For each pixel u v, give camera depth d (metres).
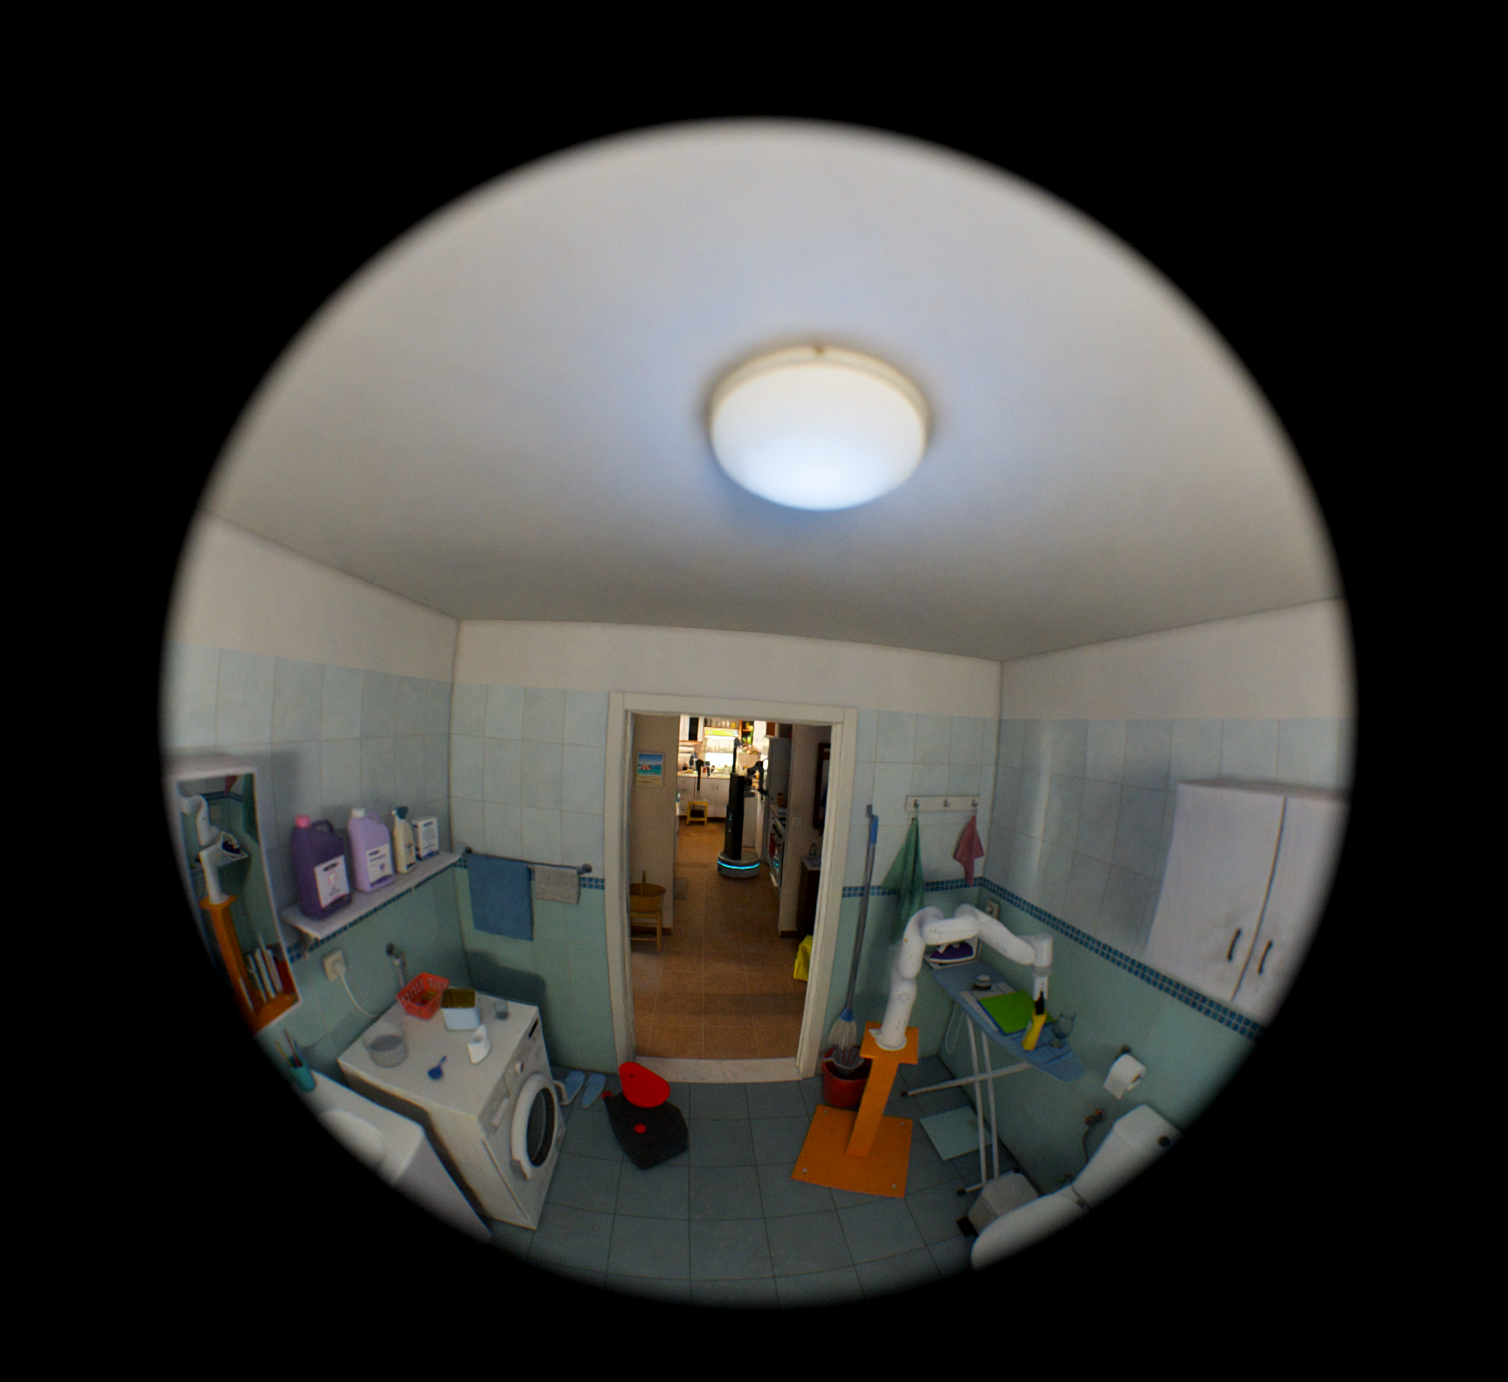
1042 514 0.570
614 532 0.819
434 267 0.157
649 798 3.455
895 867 1.867
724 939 3.472
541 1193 0.788
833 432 0.372
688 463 0.565
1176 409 0.240
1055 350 0.248
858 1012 1.851
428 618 1.400
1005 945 1.098
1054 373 0.279
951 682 1.914
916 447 0.408
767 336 0.314
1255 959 0.382
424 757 1.442
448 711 1.623
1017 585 0.915
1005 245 0.155
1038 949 1.091
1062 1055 0.937
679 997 2.535
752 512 0.723
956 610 1.205
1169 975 0.757
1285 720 0.533
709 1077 1.771
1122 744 1.167
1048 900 1.430
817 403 0.347
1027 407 0.344
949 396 0.364
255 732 0.586
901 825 1.878
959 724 1.917
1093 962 1.099
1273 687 0.574
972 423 0.401
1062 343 0.236
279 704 0.675
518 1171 0.690
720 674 1.789
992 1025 1.206
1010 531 0.657
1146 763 1.049
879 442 0.384
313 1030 0.567
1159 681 1.008
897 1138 1.294
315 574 0.754
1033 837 1.601
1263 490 0.262
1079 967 1.159
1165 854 0.912
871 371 0.328
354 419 0.317
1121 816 1.133
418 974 1.095
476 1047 0.871
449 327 0.237
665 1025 2.204
